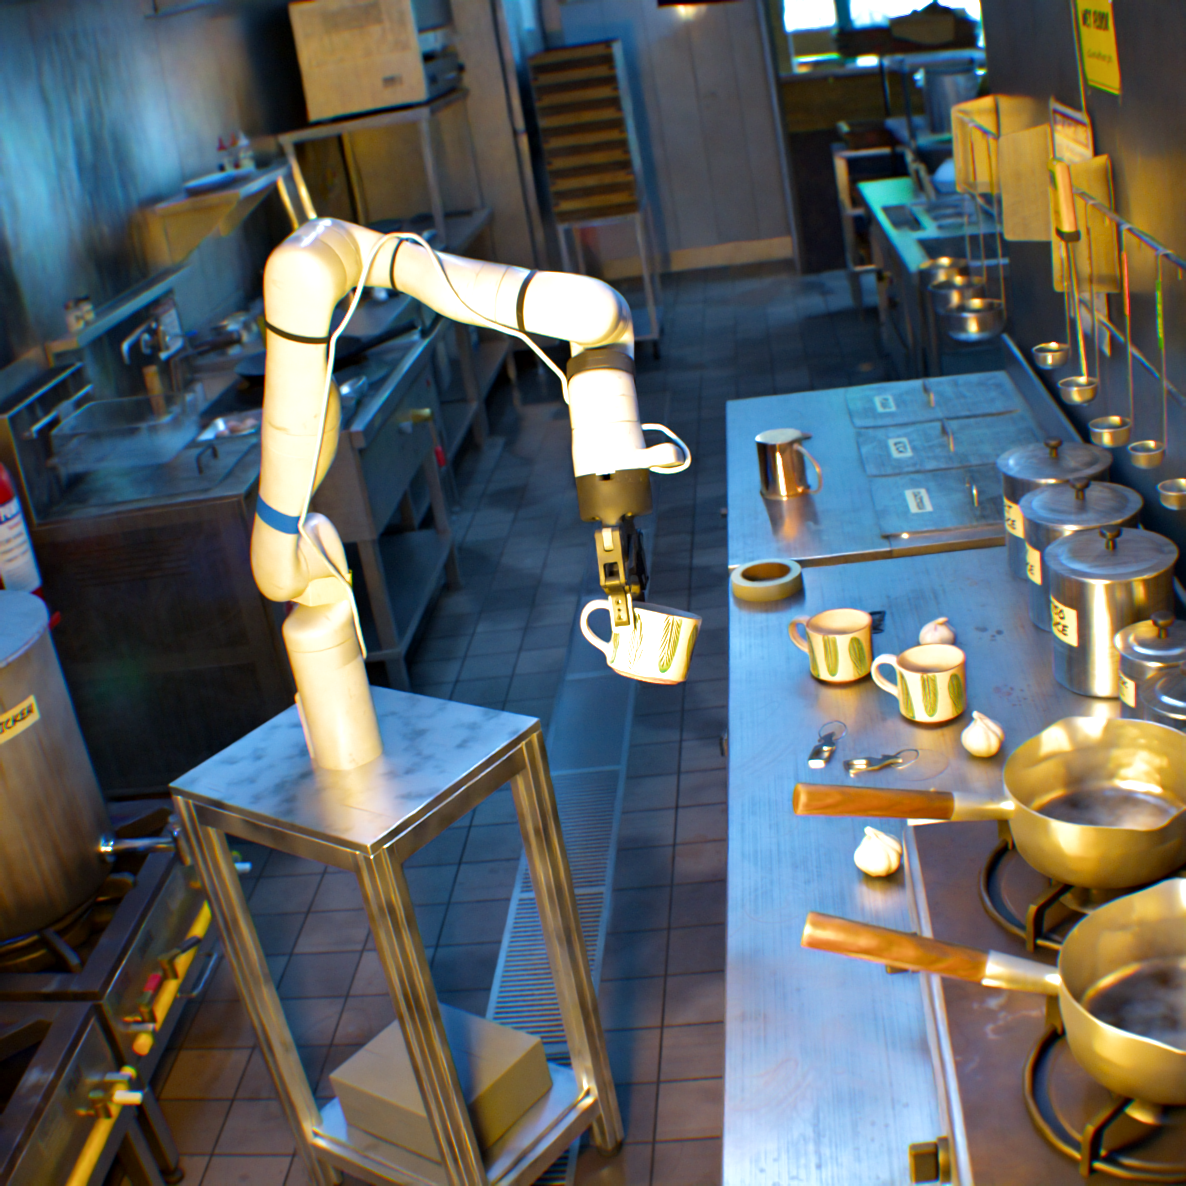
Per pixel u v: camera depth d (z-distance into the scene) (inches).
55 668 94.32
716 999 105.26
